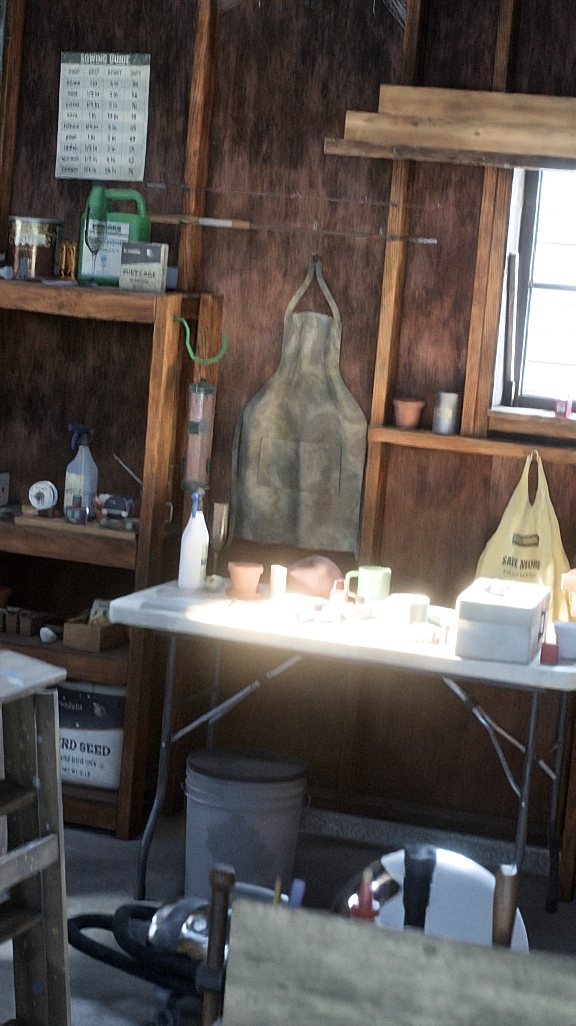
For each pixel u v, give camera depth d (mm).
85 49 6838
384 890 3803
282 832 5838
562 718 5943
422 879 2836
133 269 6386
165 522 6640
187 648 6689
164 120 6777
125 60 6797
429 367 6584
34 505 6498
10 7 6808
